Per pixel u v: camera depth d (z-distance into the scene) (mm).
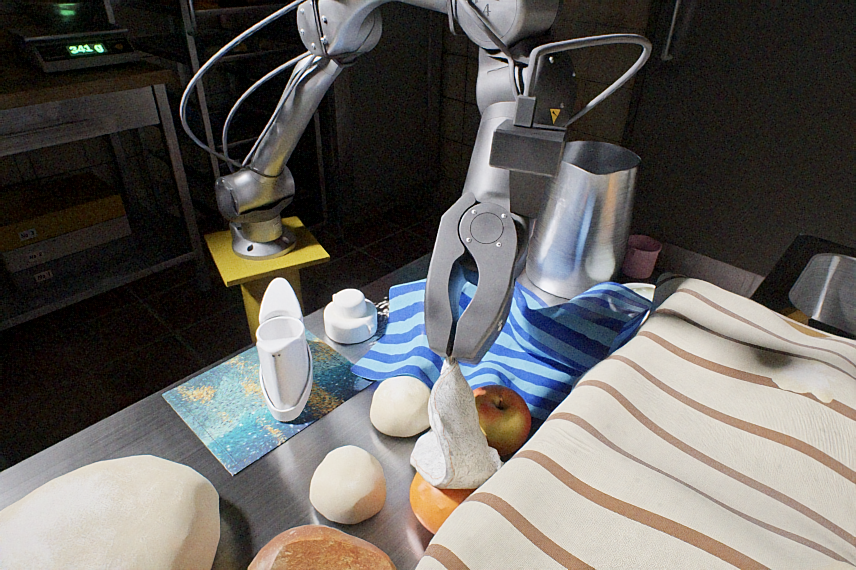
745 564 255
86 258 1880
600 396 386
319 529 320
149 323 2022
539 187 382
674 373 419
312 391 532
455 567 283
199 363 1842
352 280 2307
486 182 430
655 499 300
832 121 1586
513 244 405
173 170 1868
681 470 336
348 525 414
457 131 2617
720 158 1843
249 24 2339
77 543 322
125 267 1937
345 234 2655
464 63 2431
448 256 411
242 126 2214
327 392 531
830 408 358
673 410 386
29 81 1538
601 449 340
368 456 428
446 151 2719
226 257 879
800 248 849
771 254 1849
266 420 499
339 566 313
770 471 337
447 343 406
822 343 447
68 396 1696
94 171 2287
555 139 305
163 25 2259
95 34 1690
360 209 2491
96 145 2253
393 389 486
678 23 1767
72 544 321
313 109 688
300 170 2515
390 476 452
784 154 1706
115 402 1680
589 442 346
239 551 394
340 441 482
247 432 486
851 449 337
